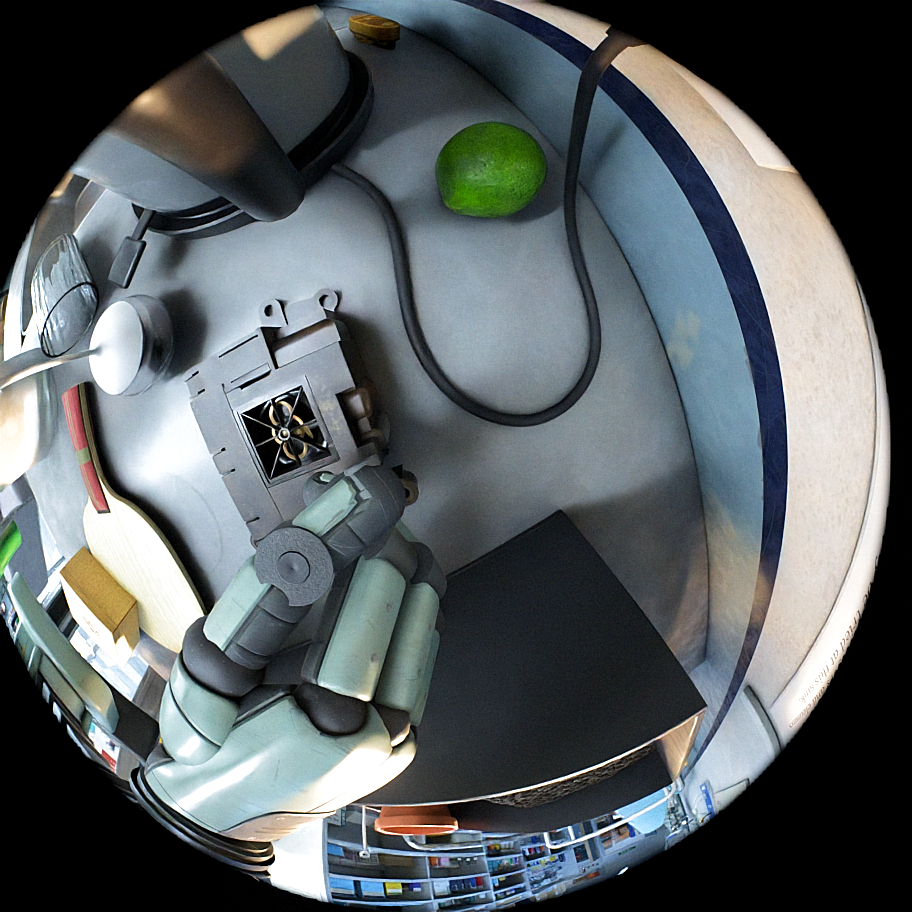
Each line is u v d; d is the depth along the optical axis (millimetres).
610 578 156
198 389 144
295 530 69
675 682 89
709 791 256
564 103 113
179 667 58
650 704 88
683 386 206
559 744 96
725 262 105
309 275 177
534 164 123
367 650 73
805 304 64
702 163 72
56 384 168
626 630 126
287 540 68
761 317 101
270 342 144
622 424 217
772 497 143
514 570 205
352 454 156
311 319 150
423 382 201
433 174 164
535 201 171
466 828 278
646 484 232
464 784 97
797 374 90
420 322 191
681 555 259
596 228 177
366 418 163
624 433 219
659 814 499
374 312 187
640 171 115
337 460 156
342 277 180
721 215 87
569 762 86
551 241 180
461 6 50
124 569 212
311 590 69
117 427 189
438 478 218
